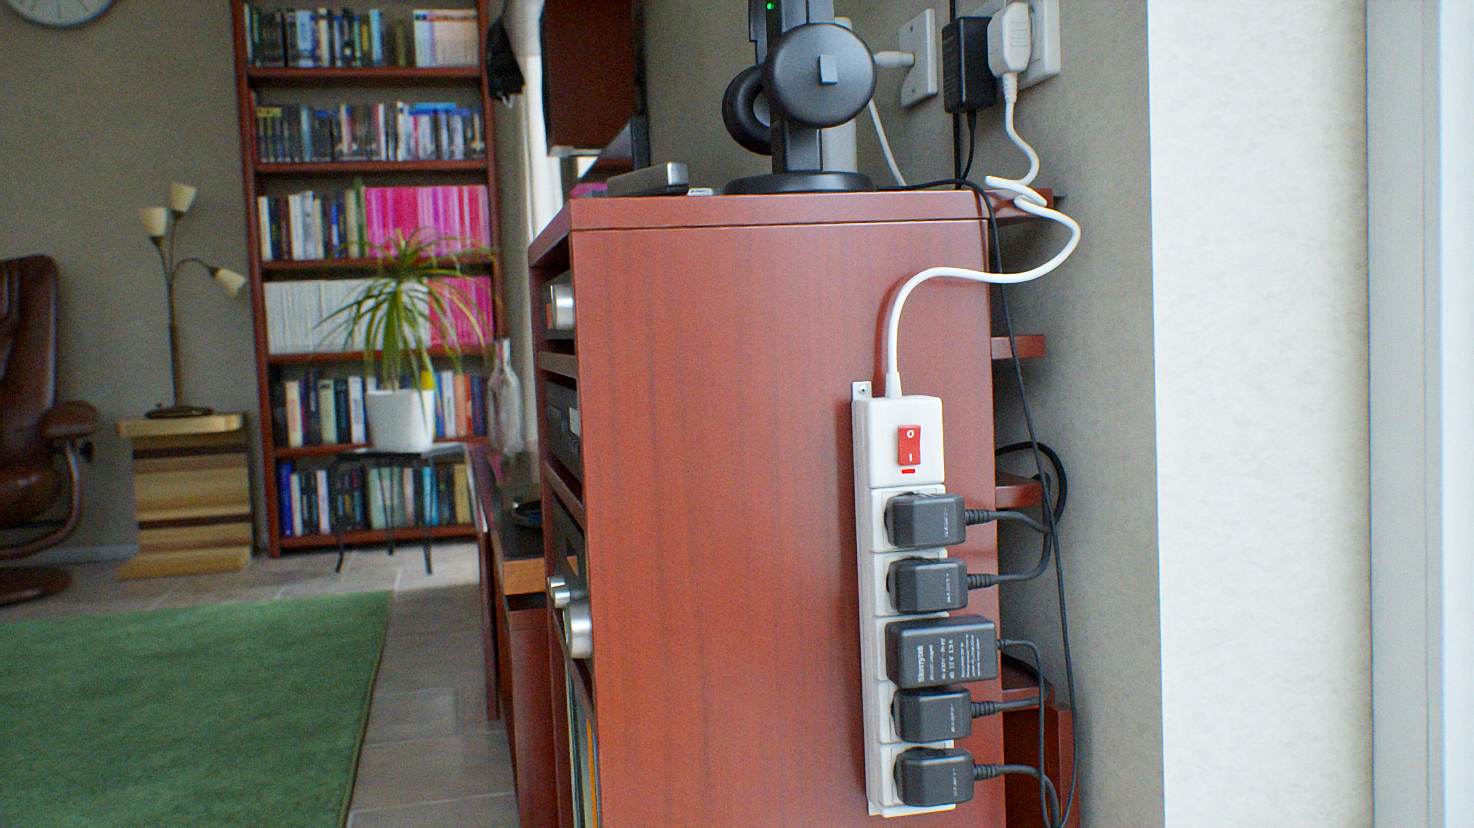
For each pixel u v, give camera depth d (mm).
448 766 2163
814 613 957
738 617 945
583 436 913
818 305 943
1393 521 911
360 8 4571
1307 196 911
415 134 4398
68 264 4421
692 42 2397
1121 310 933
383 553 4376
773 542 947
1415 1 863
